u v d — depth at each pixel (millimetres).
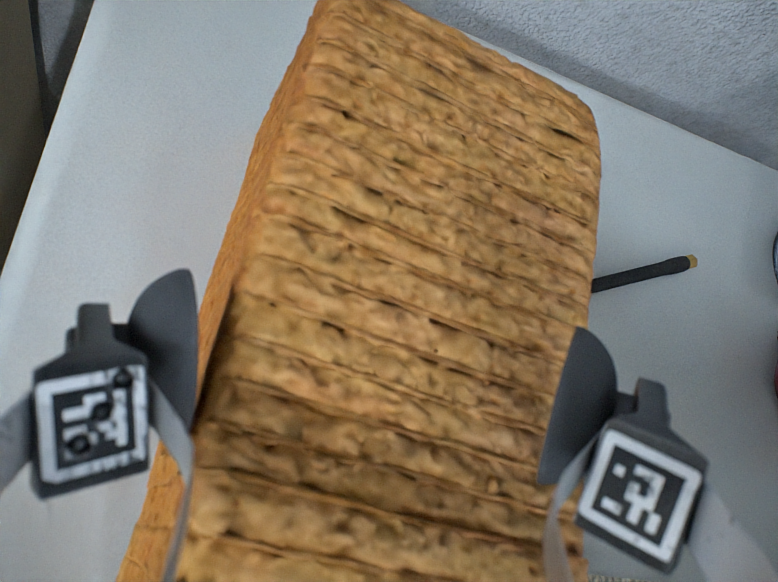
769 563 93
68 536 214
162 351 132
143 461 119
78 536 215
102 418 113
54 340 228
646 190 389
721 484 348
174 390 133
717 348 377
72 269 237
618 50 439
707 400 362
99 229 245
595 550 302
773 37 414
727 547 104
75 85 259
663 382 351
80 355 112
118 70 266
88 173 249
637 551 118
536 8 411
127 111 263
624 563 307
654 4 398
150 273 249
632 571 308
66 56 506
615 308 351
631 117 402
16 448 103
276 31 305
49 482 108
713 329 380
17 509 210
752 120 494
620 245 366
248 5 302
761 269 416
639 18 410
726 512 106
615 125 393
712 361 372
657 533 116
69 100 256
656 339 358
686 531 114
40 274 232
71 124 253
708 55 435
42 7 457
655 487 117
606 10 407
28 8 414
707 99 477
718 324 384
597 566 300
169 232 256
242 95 288
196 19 288
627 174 386
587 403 138
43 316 229
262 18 304
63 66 519
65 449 109
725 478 351
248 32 298
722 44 424
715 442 355
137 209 253
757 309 403
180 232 258
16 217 535
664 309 367
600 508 123
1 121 418
